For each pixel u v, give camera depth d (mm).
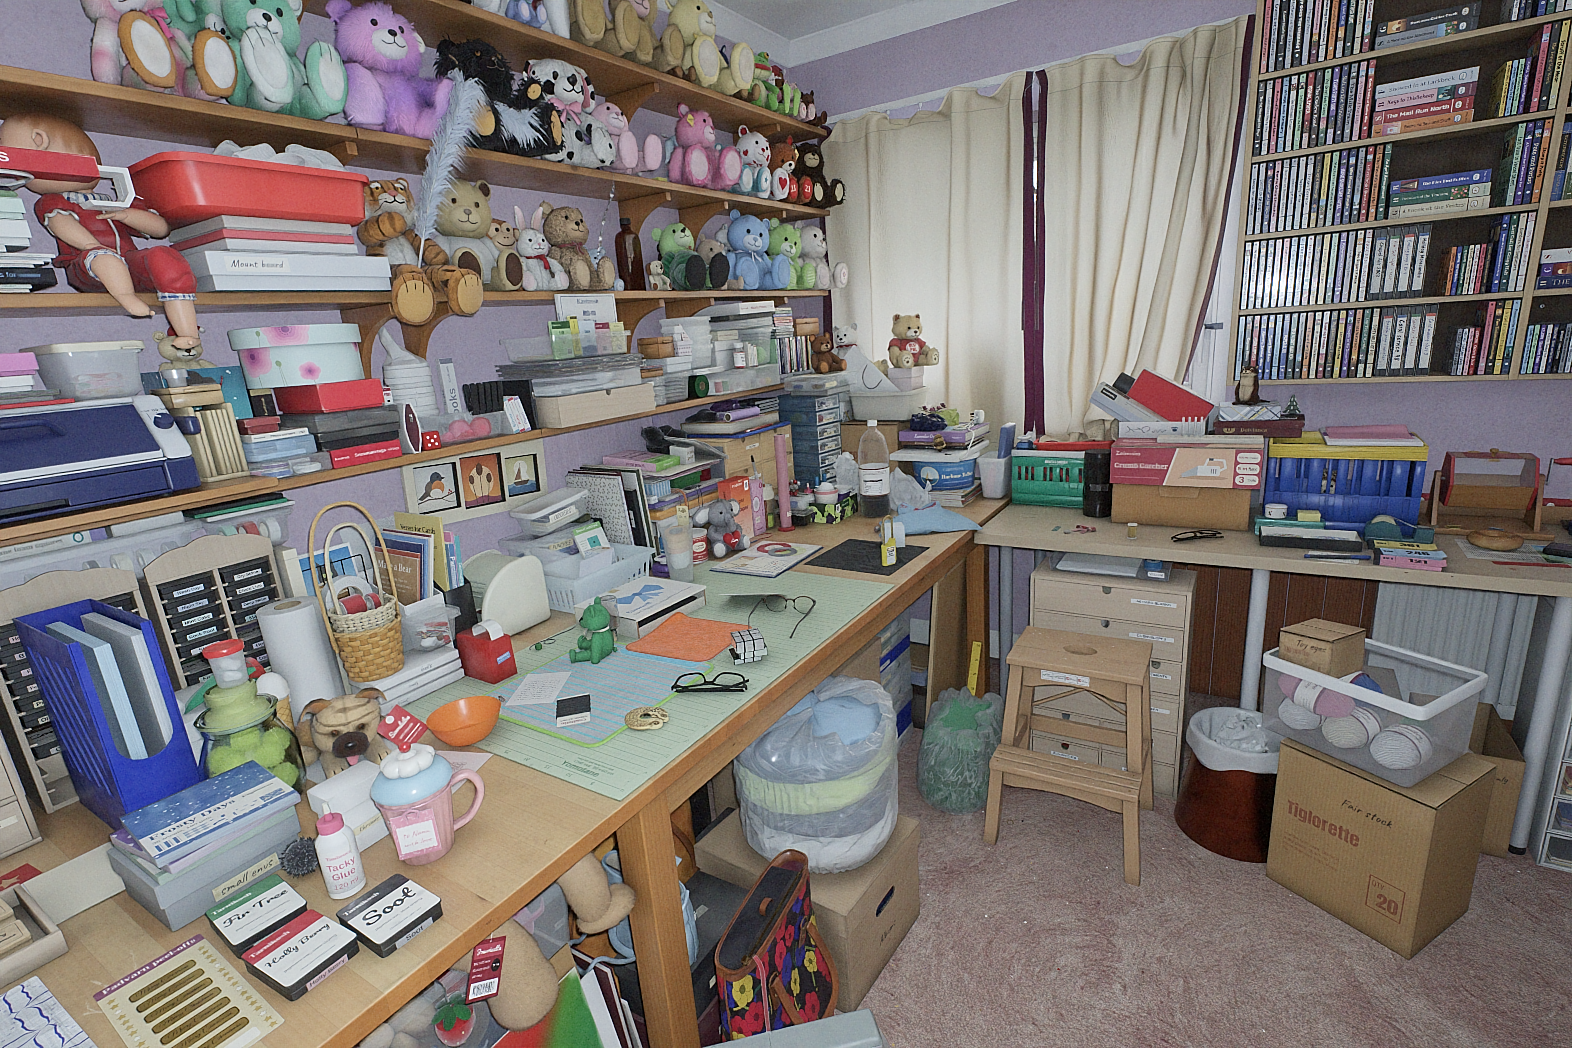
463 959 977
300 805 1137
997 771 1970
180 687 1303
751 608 1788
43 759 1235
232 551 1349
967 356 2722
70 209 1105
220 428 1246
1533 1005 1465
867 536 2318
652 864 1173
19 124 1055
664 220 2404
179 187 1147
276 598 1418
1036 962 1647
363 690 1206
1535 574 1682
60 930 875
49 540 1165
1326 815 1676
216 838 918
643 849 1159
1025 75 2370
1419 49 1900
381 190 1467
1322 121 2021
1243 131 2359
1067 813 2122
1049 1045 1460
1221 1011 1502
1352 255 2059
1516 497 1910
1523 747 1953
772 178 2481
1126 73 2256
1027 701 2198
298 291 1315
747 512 2376
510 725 1323
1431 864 1528
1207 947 1652
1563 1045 1385
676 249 2231
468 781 1166
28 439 1012
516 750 1239
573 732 1274
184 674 1304
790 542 2318
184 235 1288
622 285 2111
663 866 1196
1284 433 2140
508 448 1942
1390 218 2007
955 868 1945
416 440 1536
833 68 2834
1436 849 1524
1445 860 1560
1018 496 2624
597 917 1139
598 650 1533
